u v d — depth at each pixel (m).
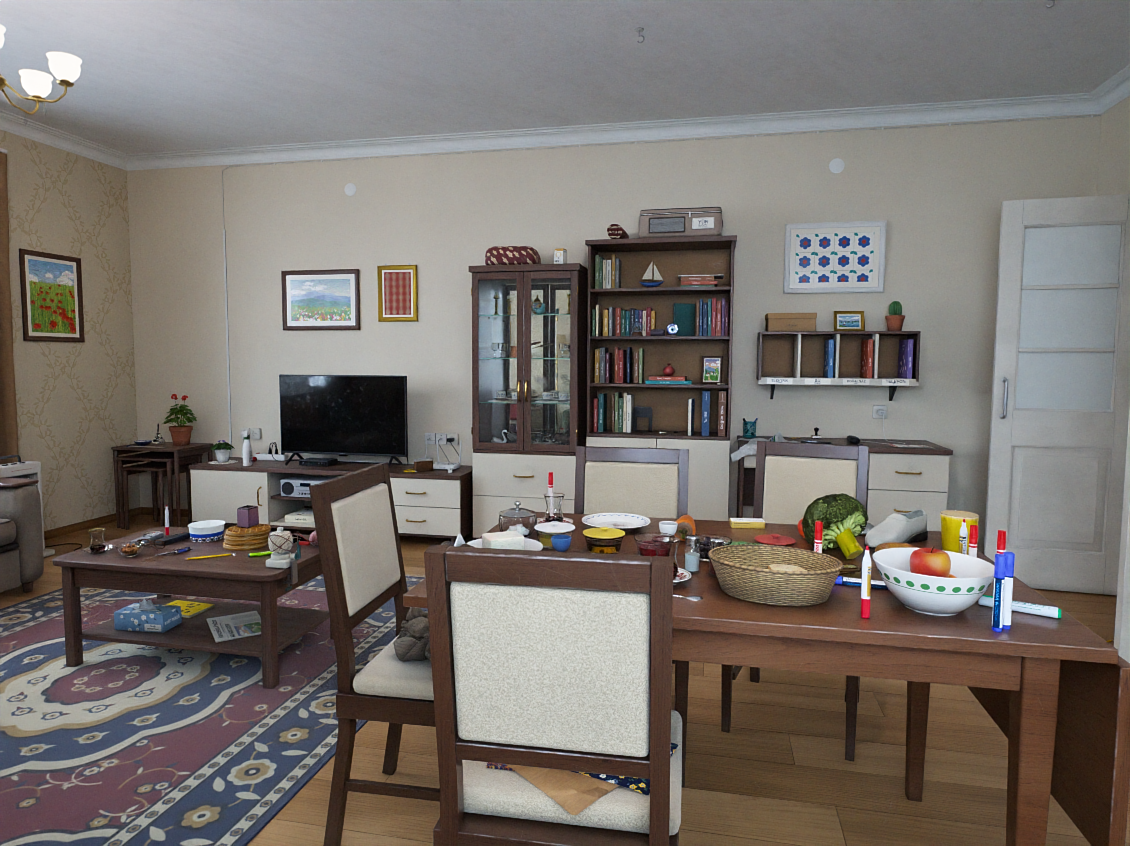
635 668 1.127
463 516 4.720
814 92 4.097
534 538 1.954
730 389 4.405
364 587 1.863
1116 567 3.816
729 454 4.417
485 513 4.721
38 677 2.797
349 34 3.395
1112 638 3.251
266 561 2.735
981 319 4.386
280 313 5.362
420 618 1.915
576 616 1.125
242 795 2.045
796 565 1.553
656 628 1.101
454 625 1.168
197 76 3.908
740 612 1.385
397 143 5.021
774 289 4.622
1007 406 3.919
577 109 4.392
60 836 1.865
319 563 3.040
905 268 4.453
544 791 1.272
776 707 2.587
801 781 2.131
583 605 1.119
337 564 1.757
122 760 2.221
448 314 5.090
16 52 3.612
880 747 2.321
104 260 5.359
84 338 5.180
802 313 4.386
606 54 3.602
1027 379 3.896
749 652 1.397
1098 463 3.812
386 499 2.055
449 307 5.085
